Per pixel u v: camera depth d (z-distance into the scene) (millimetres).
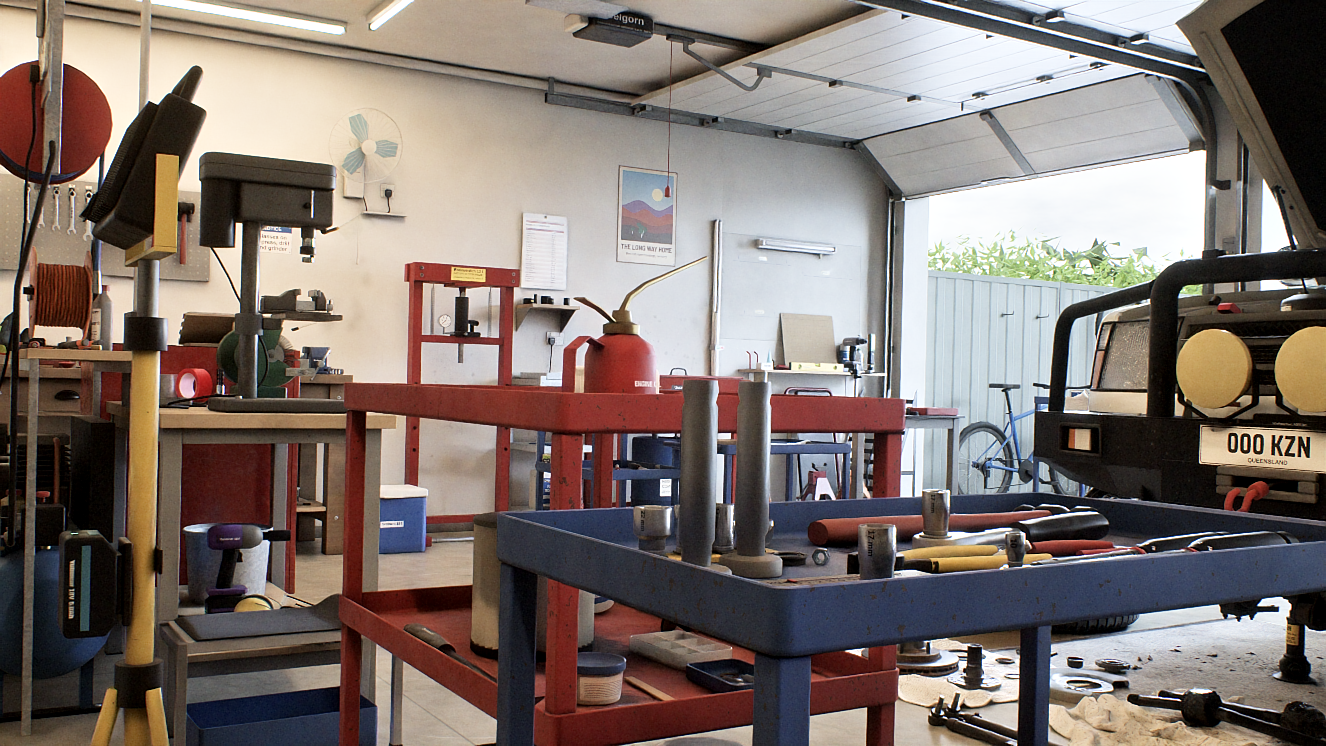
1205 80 6429
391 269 6817
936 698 3471
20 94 3208
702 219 7890
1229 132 6385
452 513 7025
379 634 1650
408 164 6860
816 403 1354
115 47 6060
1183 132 6467
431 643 1546
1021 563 905
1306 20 3677
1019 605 770
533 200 7265
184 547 4034
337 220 6655
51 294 3534
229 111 6351
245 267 3161
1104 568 812
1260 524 1121
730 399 1294
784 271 8239
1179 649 4255
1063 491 9406
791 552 1010
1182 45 5789
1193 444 3116
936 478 9197
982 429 8941
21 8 5840
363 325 6738
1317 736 3102
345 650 1802
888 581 712
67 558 1390
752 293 8104
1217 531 1158
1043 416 3705
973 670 3652
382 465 6805
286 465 4072
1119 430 3339
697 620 741
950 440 5654
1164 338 3229
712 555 995
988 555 1047
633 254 7623
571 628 1205
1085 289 10035
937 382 9189
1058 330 3739
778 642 676
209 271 6291
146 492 1454
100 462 3195
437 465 6974
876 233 8658
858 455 5343
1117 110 6625
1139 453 3269
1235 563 887
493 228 7134
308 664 3133
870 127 7835
